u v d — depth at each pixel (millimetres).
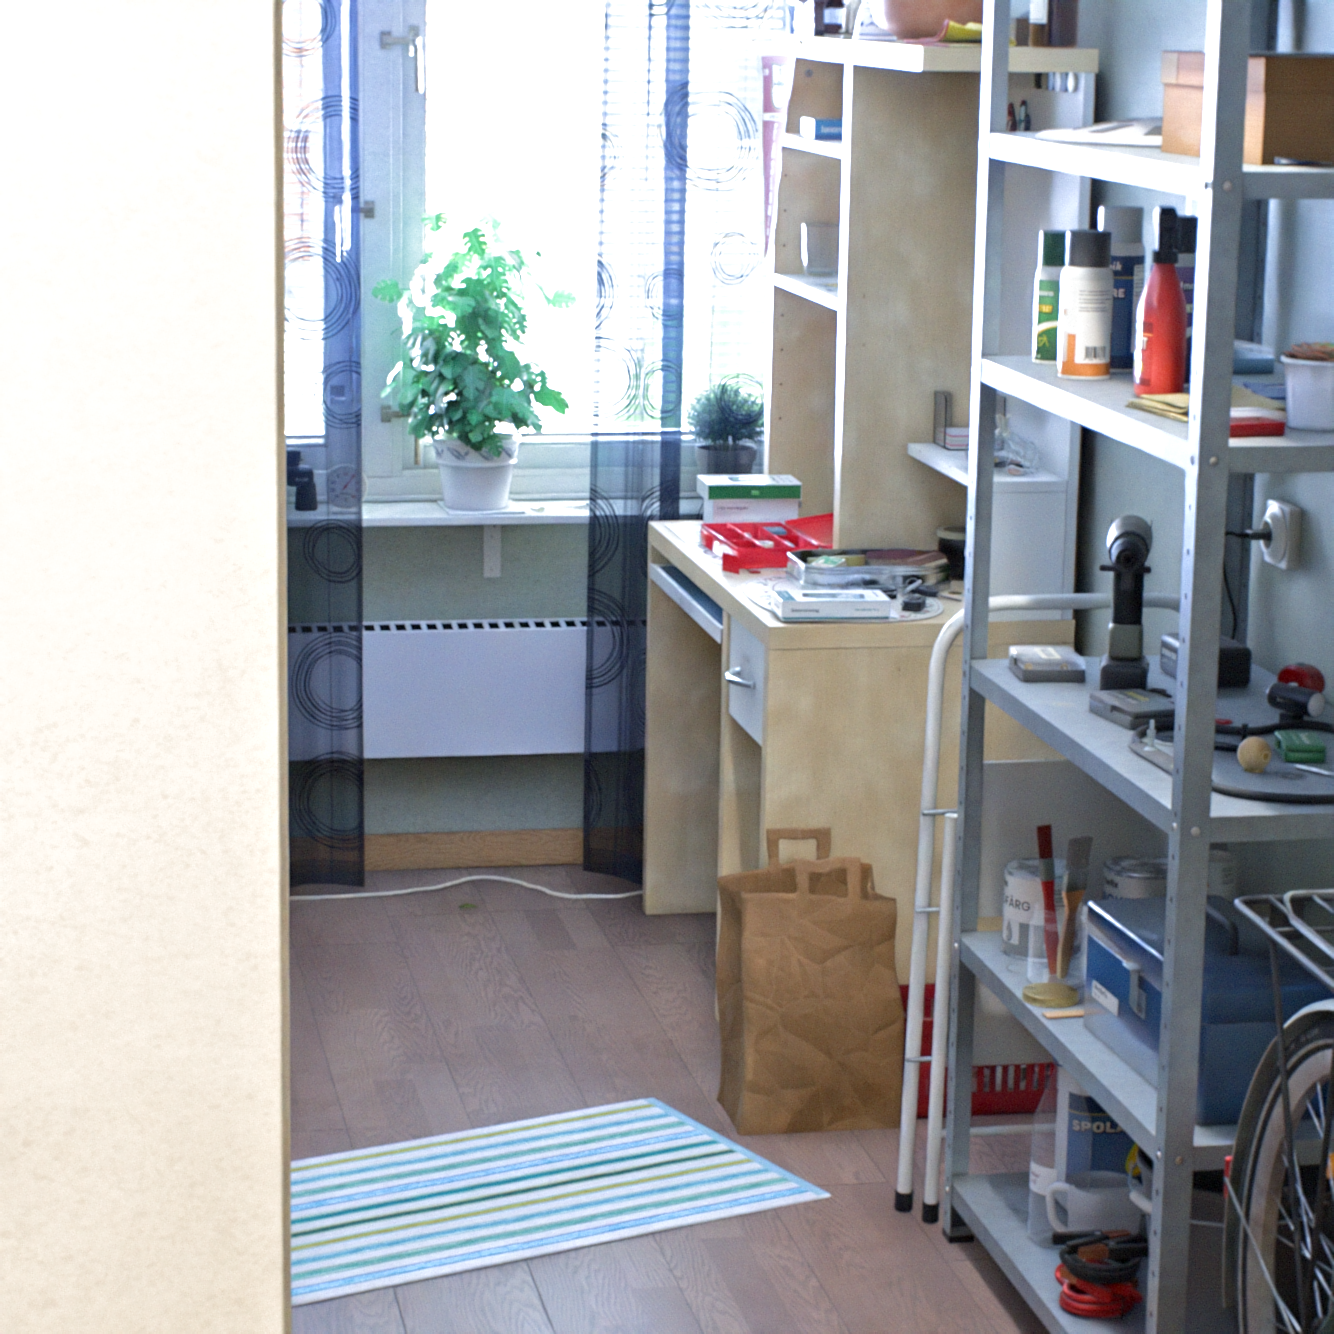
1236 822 3794
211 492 1329
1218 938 4112
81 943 1346
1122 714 4233
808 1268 4677
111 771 1336
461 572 6629
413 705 6562
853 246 5660
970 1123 5284
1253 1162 3725
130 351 1306
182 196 1302
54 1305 1371
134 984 1357
